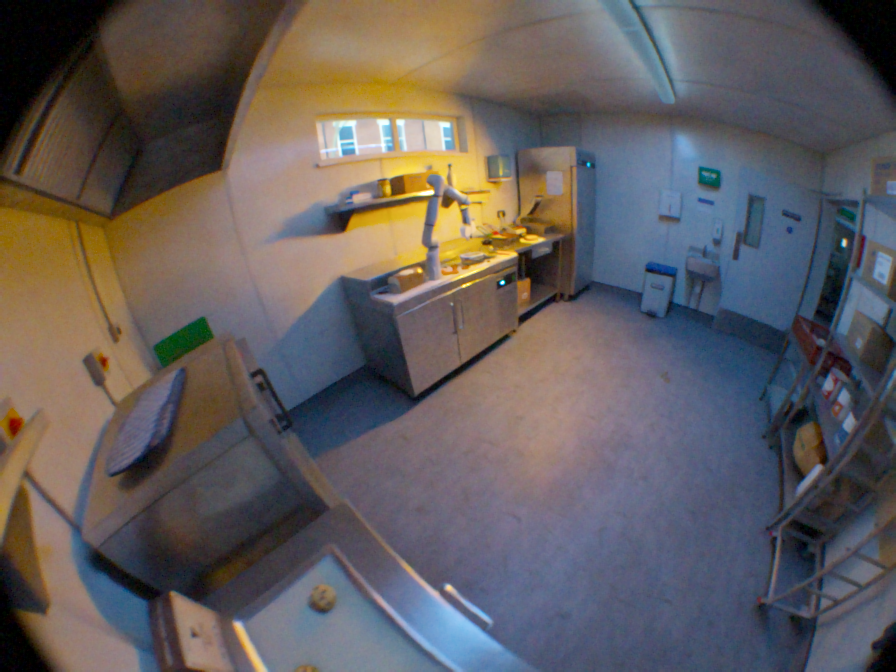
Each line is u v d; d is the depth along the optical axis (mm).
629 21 518
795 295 1817
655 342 2695
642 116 2160
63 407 257
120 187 593
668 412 1888
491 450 1842
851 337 616
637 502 1373
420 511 1516
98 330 557
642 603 912
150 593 289
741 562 868
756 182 1609
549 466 1685
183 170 893
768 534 909
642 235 3074
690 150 2033
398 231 2335
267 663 279
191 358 694
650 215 2857
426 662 329
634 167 2644
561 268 3420
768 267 1972
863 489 412
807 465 870
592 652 783
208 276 1346
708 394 1962
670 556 1062
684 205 2476
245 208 1361
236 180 1226
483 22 807
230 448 428
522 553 1260
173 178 866
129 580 245
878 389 322
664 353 2518
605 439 1790
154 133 578
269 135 1228
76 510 186
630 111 2190
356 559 507
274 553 501
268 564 475
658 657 662
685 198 2420
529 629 934
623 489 1462
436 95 1930
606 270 3698
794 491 872
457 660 334
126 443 331
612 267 3610
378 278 1892
